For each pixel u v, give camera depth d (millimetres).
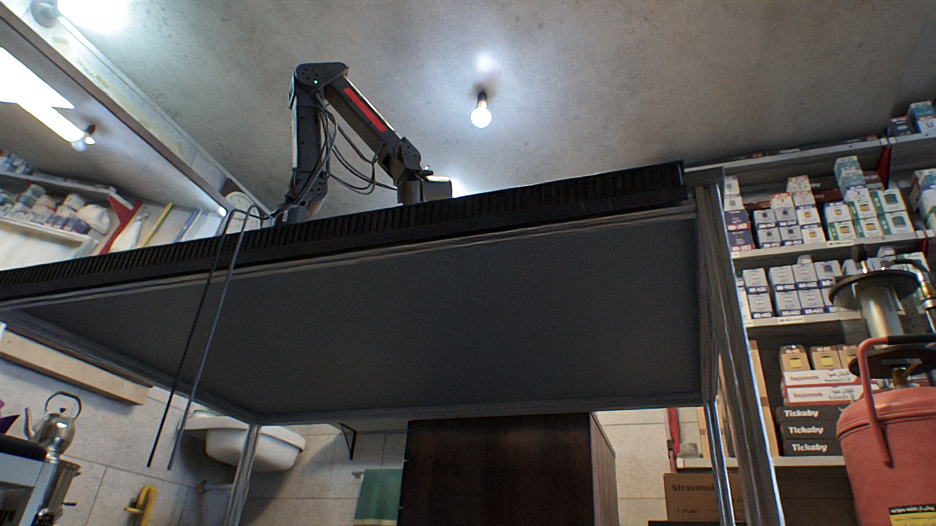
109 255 1048
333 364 1458
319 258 939
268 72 2429
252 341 1348
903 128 2487
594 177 798
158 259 999
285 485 2767
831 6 2050
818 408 2051
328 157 1127
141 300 1182
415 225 853
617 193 771
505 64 2336
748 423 626
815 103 2438
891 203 2331
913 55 2378
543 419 1698
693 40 2198
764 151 2702
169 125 2681
